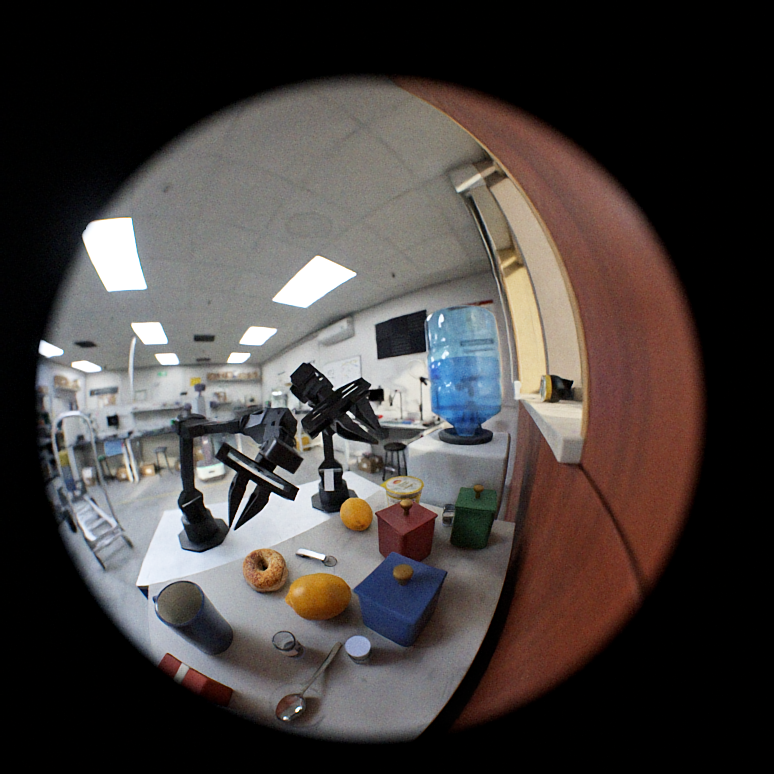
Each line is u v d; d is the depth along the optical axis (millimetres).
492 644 104
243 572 213
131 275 616
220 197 516
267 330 3455
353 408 349
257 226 941
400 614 115
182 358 3844
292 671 69
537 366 1277
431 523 280
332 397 334
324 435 742
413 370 2576
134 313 1153
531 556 171
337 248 1458
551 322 498
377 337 2897
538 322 1201
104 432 1178
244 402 6171
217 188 431
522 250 493
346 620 164
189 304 1676
